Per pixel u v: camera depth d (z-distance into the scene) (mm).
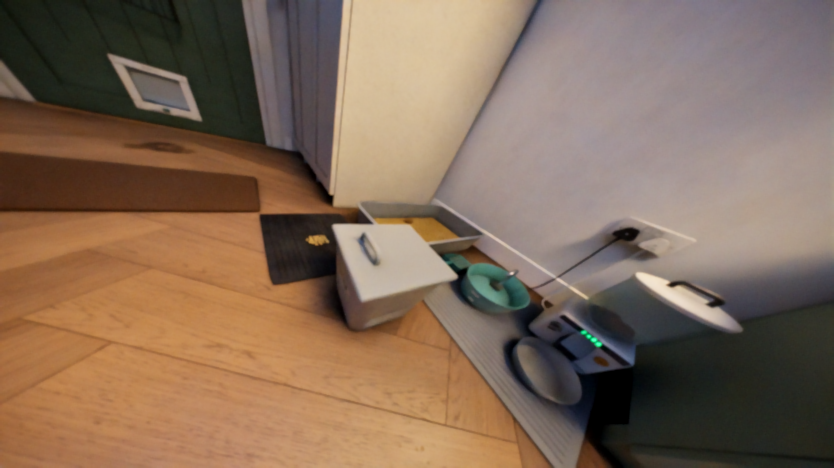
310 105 833
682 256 472
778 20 350
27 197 425
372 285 251
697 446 258
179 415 237
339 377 320
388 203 824
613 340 426
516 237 796
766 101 368
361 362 349
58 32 781
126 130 901
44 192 450
